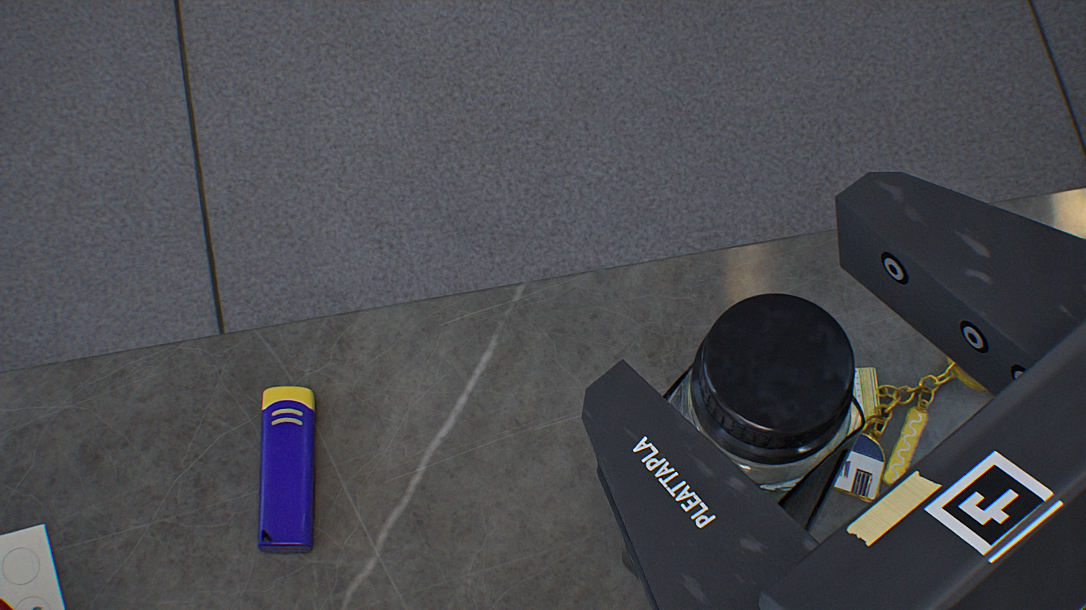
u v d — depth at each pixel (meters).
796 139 1.823
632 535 0.385
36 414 0.714
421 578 0.694
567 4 1.876
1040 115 1.846
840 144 1.823
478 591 0.693
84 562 0.691
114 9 1.856
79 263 1.741
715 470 0.390
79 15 1.852
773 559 0.376
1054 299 0.401
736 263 0.751
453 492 0.708
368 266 1.751
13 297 1.725
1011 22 1.889
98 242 1.751
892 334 0.741
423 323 0.736
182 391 0.720
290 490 0.696
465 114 1.820
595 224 1.777
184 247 1.752
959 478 0.315
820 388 0.534
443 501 0.707
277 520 0.691
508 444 0.717
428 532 0.702
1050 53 1.879
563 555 0.700
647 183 1.797
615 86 1.839
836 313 0.744
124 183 1.777
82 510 0.699
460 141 1.808
